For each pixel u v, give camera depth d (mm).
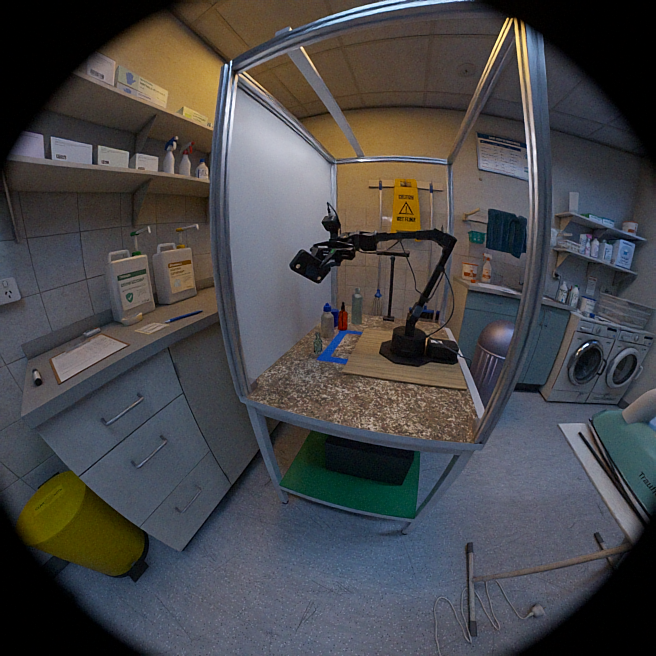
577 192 856
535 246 217
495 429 1172
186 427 584
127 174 416
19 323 259
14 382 242
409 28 418
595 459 137
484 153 1200
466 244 1651
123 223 596
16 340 252
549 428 1021
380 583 466
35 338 315
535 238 214
